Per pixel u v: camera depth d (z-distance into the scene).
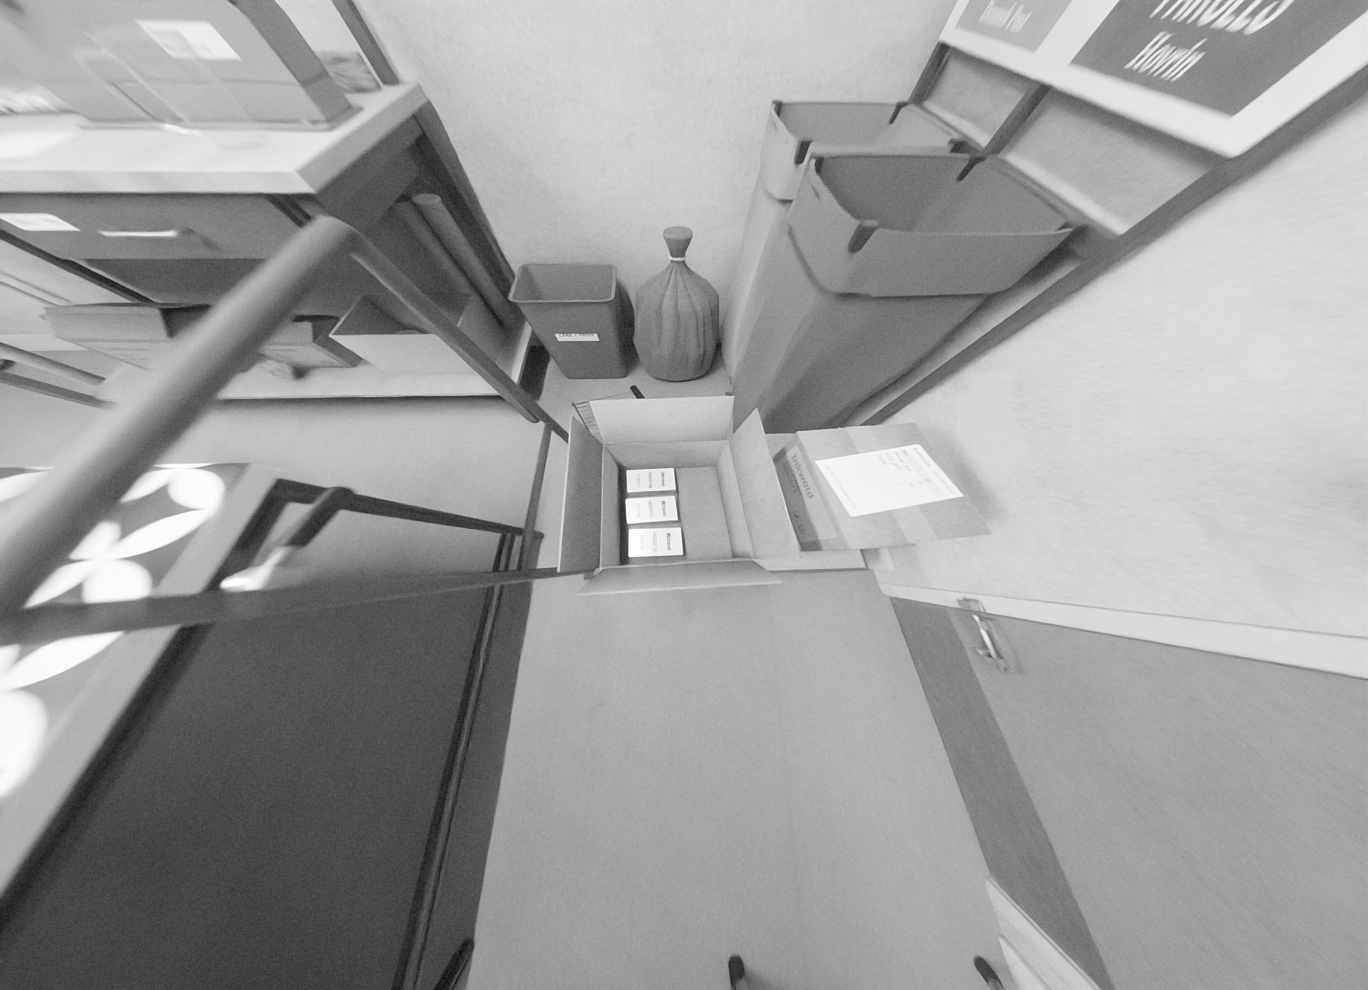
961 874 0.676
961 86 0.637
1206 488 0.369
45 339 1.356
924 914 0.647
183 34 0.418
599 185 0.870
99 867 0.663
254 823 0.698
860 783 0.745
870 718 0.807
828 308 0.529
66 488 0.140
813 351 0.631
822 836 0.701
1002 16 0.507
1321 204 0.297
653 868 0.673
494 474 1.145
